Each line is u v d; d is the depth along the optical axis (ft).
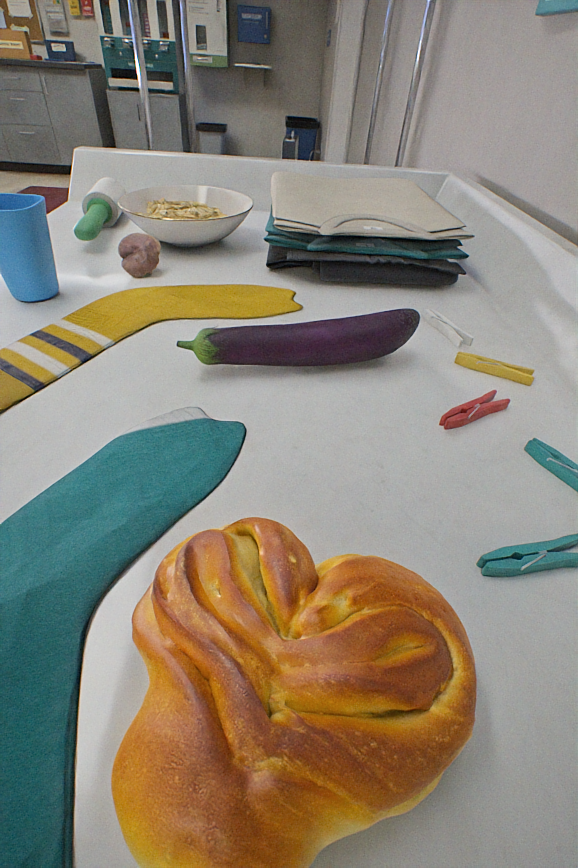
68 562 0.740
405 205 2.019
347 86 10.258
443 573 0.805
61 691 0.609
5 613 0.665
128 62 12.657
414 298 1.759
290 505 0.908
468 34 2.924
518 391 1.288
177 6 12.436
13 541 0.783
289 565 0.615
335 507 0.911
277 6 12.661
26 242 1.381
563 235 1.877
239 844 0.406
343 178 2.574
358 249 1.746
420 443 1.082
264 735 0.455
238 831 0.409
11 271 1.435
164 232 1.874
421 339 1.496
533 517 0.921
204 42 12.918
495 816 0.543
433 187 2.605
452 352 1.441
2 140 13.461
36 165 14.131
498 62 2.502
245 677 0.491
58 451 0.984
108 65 12.698
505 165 2.381
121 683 0.632
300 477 0.970
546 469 1.037
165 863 0.413
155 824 0.423
